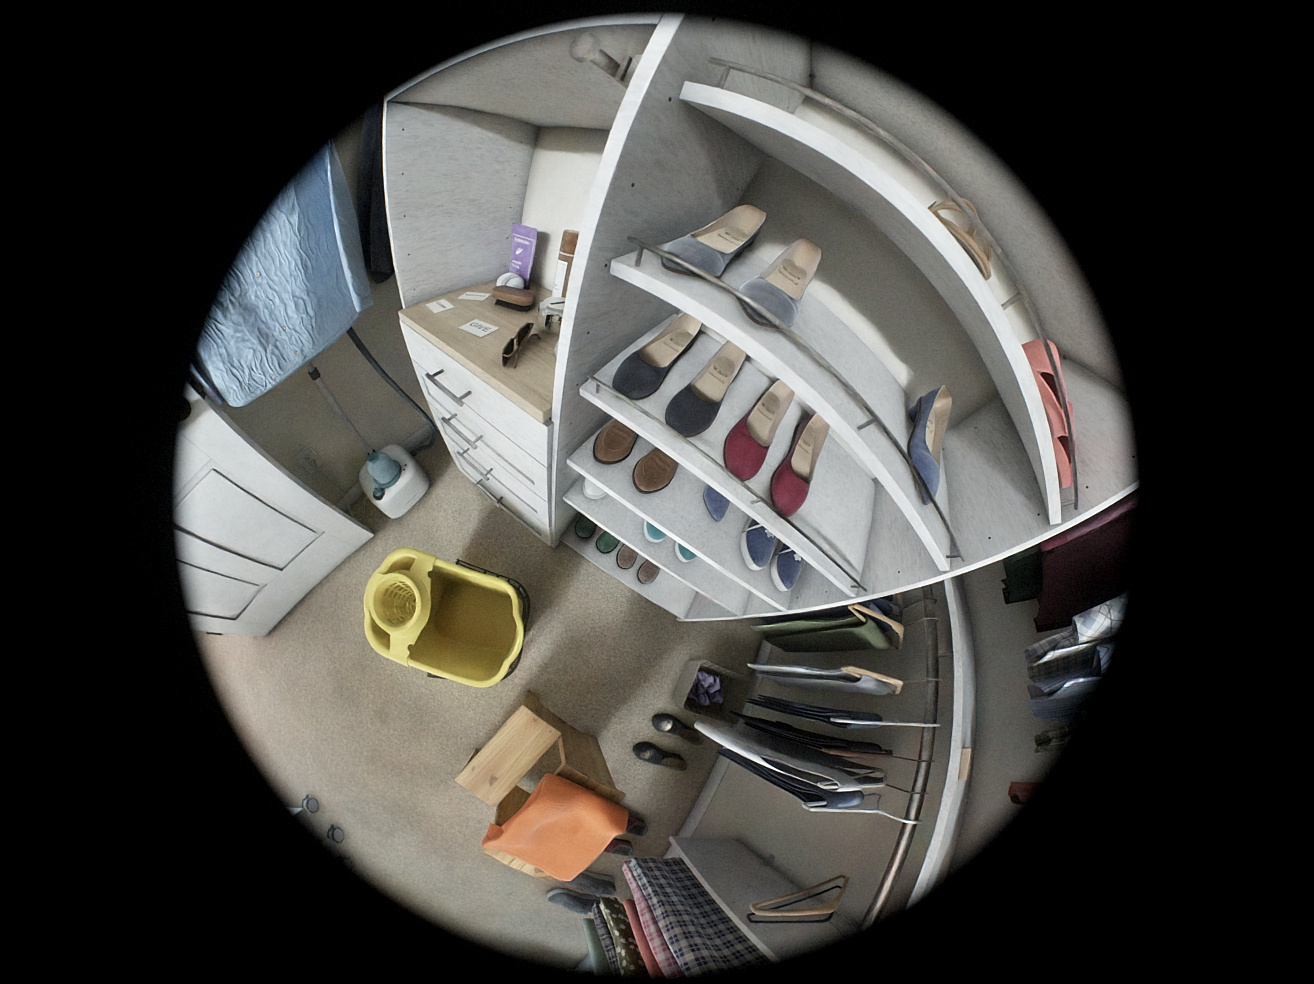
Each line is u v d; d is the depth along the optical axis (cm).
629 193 13.9
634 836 52.3
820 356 19.6
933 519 25.4
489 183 25.5
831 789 23.9
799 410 50.8
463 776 36.9
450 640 70.1
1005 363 8.9
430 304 37.7
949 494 30.4
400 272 26.8
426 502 92.7
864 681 41.1
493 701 68.9
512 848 20.2
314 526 42.0
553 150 24.3
